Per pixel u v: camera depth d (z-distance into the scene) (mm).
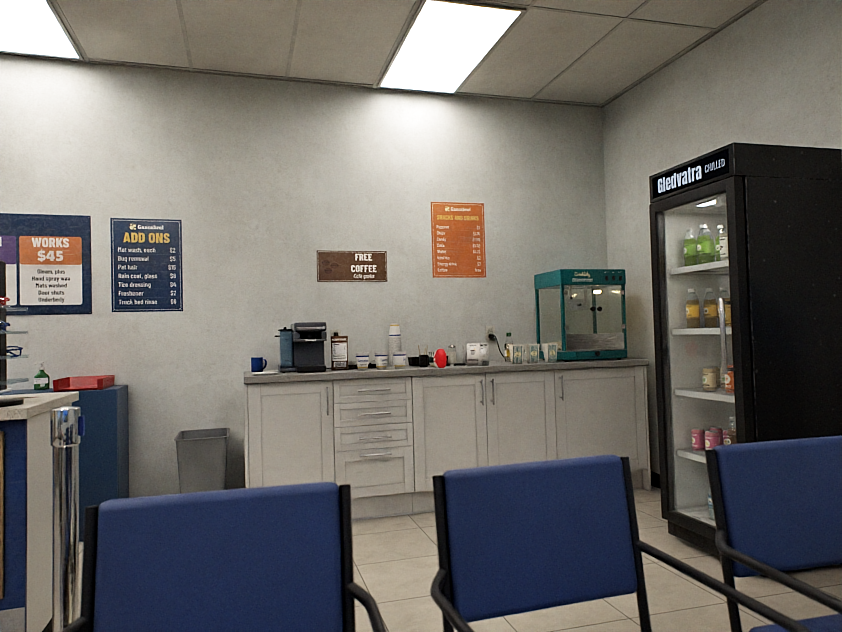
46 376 3730
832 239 2940
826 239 2930
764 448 1461
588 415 4209
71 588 1731
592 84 4520
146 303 4001
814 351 2887
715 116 3813
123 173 3995
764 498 1436
